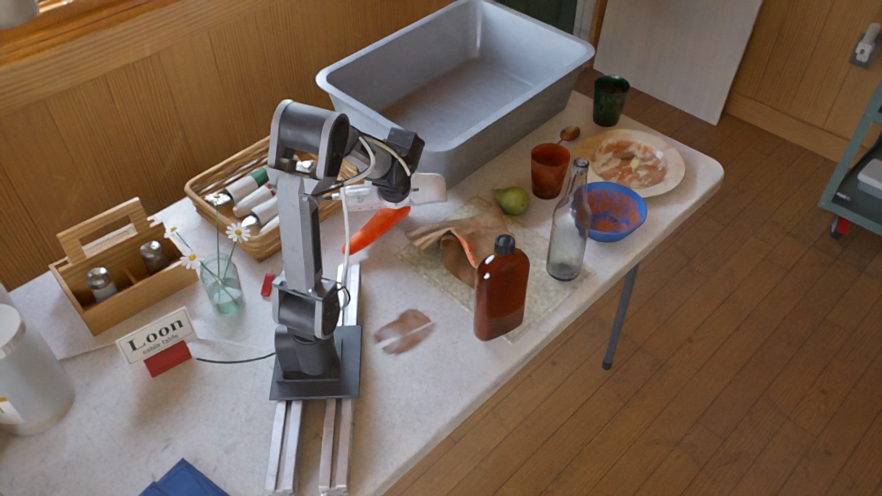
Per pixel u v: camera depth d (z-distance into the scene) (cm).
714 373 207.3
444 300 130.7
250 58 189.0
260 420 113.8
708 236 245.8
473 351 122.8
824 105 266.0
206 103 186.3
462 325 126.7
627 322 220.3
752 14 259.1
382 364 121.1
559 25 301.6
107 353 123.1
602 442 192.3
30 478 107.5
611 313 222.8
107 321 125.5
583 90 307.2
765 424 195.8
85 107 163.7
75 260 123.0
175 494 104.6
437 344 123.8
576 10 304.1
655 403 200.5
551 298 130.3
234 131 197.5
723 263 237.0
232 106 192.7
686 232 247.2
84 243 181.8
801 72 265.8
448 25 176.5
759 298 226.6
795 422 196.2
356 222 145.1
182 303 130.6
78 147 167.5
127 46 161.8
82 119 164.7
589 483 184.3
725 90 279.2
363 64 162.0
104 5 157.6
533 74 176.4
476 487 183.7
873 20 239.8
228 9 175.2
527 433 194.3
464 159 147.6
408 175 122.5
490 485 184.1
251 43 186.8
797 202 257.3
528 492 182.7
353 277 129.3
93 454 110.1
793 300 225.9
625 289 183.3
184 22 168.7
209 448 110.6
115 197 181.3
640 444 191.8
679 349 213.2
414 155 126.1
